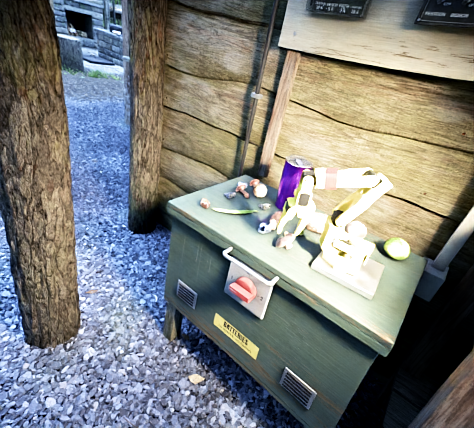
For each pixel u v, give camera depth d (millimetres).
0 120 748
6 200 855
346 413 1139
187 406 1057
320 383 794
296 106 1116
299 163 962
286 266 768
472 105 838
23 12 671
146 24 1281
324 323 729
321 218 938
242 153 1269
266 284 733
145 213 1735
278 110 1125
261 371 923
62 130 818
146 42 1311
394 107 931
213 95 1324
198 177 1532
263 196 1064
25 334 1155
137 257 1613
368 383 1253
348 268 754
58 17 6947
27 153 792
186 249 977
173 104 1476
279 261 780
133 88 1407
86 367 1107
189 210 913
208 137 1413
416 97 897
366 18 878
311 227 926
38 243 924
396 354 1164
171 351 1201
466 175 886
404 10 827
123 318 1287
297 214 740
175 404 1054
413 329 1106
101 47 6559
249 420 1058
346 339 706
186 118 1466
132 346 1197
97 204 1971
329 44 948
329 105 1035
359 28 893
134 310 1338
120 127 3327
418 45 828
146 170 1594
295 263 786
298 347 803
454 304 924
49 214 886
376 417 1157
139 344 1207
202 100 1366
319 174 686
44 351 1132
